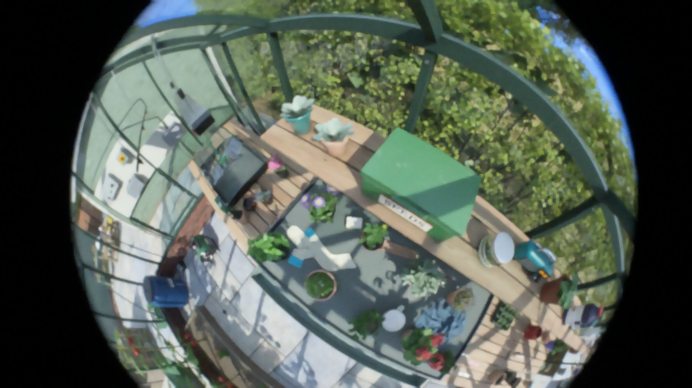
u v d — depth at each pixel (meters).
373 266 0.855
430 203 0.320
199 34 0.950
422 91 0.345
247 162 1.110
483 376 0.506
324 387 1.071
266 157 1.150
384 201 0.394
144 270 1.365
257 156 1.118
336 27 0.295
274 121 2.435
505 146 0.934
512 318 0.613
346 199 1.002
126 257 1.356
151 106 1.022
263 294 1.480
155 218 1.773
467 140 1.332
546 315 0.251
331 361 1.218
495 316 0.676
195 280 1.464
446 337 0.654
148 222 1.714
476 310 0.721
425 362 0.621
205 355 0.968
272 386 0.935
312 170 0.468
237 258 1.618
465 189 0.332
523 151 0.847
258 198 0.923
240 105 2.733
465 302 0.652
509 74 0.172
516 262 0.350
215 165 1.098
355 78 1.324
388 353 0.662
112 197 0.415
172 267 1.378
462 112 0.946
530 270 0.306
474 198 0.324
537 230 0.372
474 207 0.422
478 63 0.202
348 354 0.706
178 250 1.433
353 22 0.265
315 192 1.021
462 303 0.630
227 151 1.140
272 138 0.523
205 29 1.234
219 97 2.080
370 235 0.718
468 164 1.388
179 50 0.482
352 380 1.119
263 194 0.902
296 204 0.993
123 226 1.636
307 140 0.517
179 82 1.251
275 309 1.425
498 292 0.323
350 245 0.899
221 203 0.930
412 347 0.547
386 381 1.102
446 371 0.479
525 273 0.332
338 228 0.935
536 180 0.836
